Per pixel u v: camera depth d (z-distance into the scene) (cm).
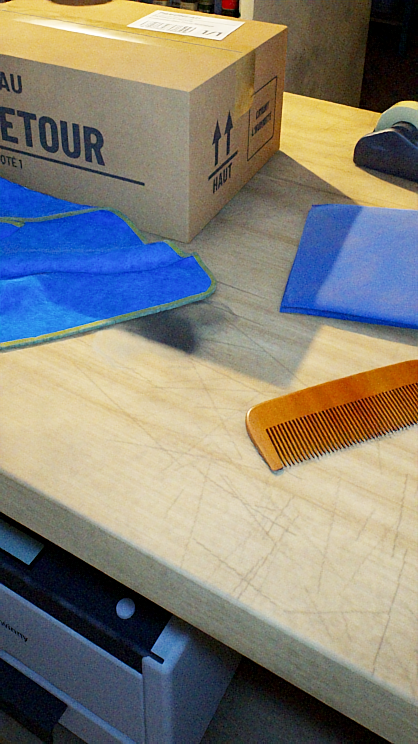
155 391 45.8
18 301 52.0
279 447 41.9
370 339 51.2
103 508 38.0
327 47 237.6
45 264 55.2
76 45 64.1
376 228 61.9
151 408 44.5
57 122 61.8
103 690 63.5
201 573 35.0
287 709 74.4
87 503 38.3
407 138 72.2
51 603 62.3
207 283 55.5
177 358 48.5
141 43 65.4
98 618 60.4
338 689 32.6
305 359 49.0
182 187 58.9
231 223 64.7
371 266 56.9
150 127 57.8
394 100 353.9
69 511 38.0
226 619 34.8
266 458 41.0
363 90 364.9
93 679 63.7
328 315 52.9
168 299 53.8
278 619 33.2
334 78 250.5
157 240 61.7
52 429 42.7
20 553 65.2
